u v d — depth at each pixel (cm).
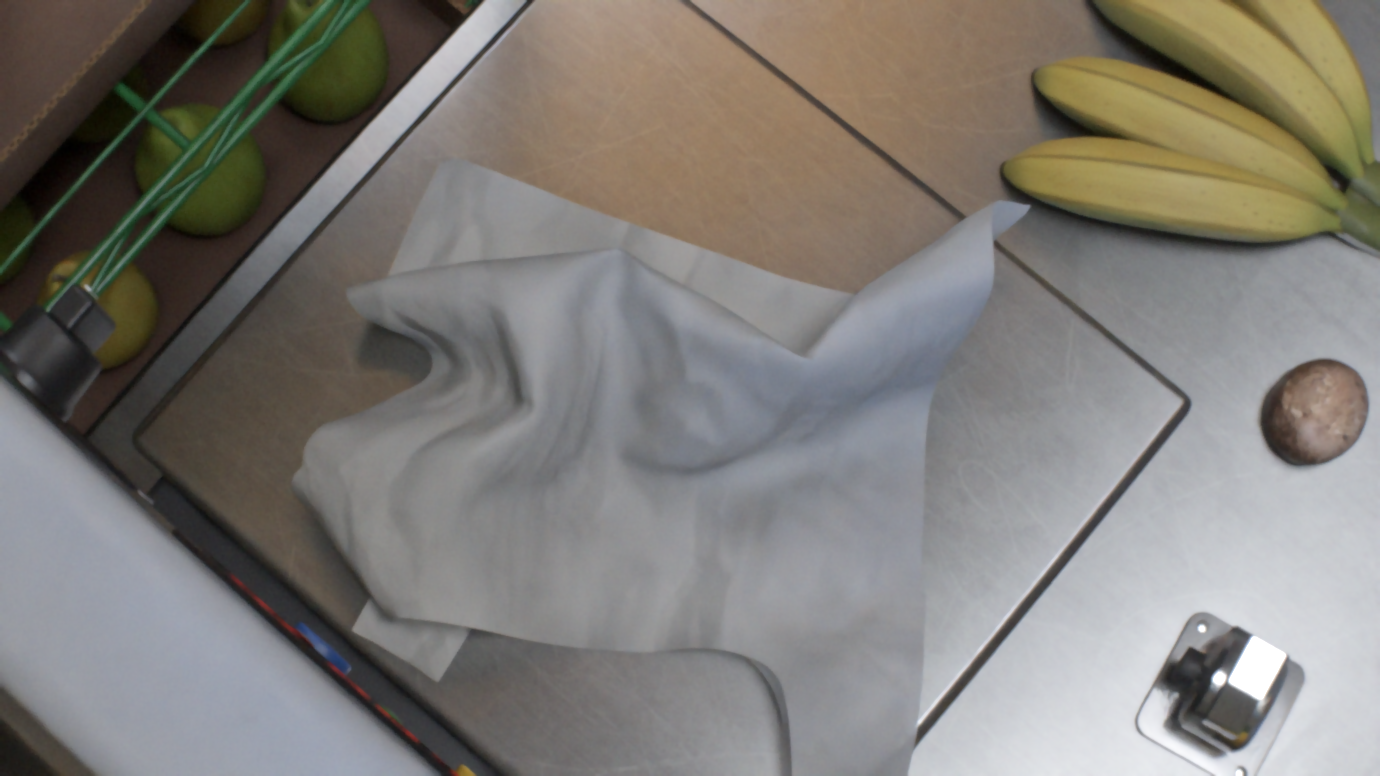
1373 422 106.1
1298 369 104.3
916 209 100.4
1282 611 104.1
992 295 99.4
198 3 137.2
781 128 101.3
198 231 137.0
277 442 98.5
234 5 138.1
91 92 103.4
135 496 62.0
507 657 96.3
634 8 102.7
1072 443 97.9
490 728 95.6
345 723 54.0
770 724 95.5
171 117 130.7
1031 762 102.8
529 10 102.8
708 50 102.2
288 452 98.4
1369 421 106.1
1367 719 102.9
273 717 53.8
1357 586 104.3
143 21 102.9
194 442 98.6
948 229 100.1
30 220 137.0
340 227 100.6
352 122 141.7
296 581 97.2
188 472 98.3
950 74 110.2
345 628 96.8
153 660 54.2
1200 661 100.1
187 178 106.7
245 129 108.0
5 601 54.5
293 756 53.6
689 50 102.2
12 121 105.0
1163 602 104.4
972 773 102.8
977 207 108.7
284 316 99.8
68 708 54.0
